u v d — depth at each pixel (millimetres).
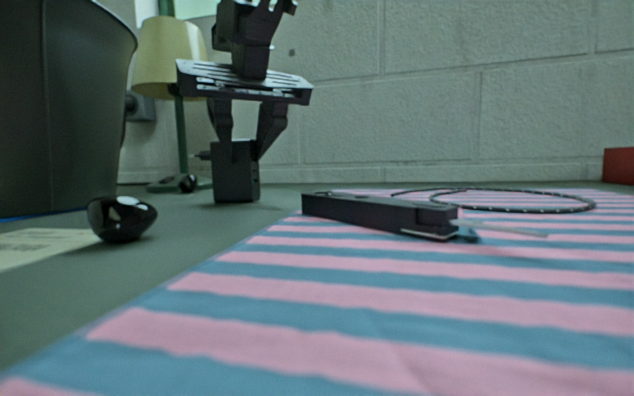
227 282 119
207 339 81
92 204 181
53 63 286
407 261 138
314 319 90
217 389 63
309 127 673
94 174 347
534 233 135
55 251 171
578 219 217
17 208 282
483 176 593
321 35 643
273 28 265
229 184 364
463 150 597
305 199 263
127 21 766
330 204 235
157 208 338
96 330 87
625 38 511
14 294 117
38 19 270
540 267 127
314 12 641
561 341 76
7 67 258
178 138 589
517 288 106
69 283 126
